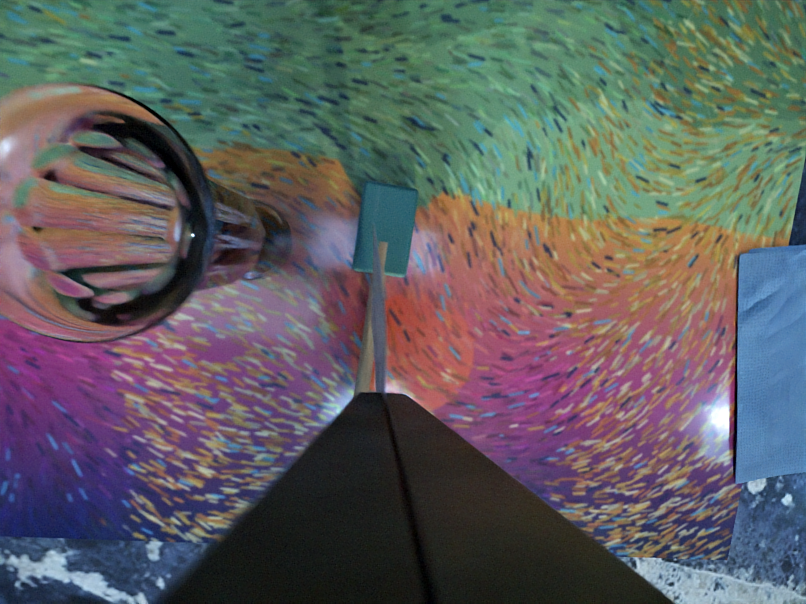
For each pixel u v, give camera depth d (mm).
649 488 278
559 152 249
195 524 252
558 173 250
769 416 279
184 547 256
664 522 282
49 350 234
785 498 292
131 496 247
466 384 259
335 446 62
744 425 276
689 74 251
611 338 264
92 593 254
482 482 50
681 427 276
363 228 235
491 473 54
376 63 234
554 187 251
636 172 254
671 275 264
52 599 252
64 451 241
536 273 255
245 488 253
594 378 266
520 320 258
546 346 261
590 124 249
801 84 258
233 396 246
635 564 286
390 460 57
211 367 243
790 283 270
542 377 263
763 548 294
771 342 273
